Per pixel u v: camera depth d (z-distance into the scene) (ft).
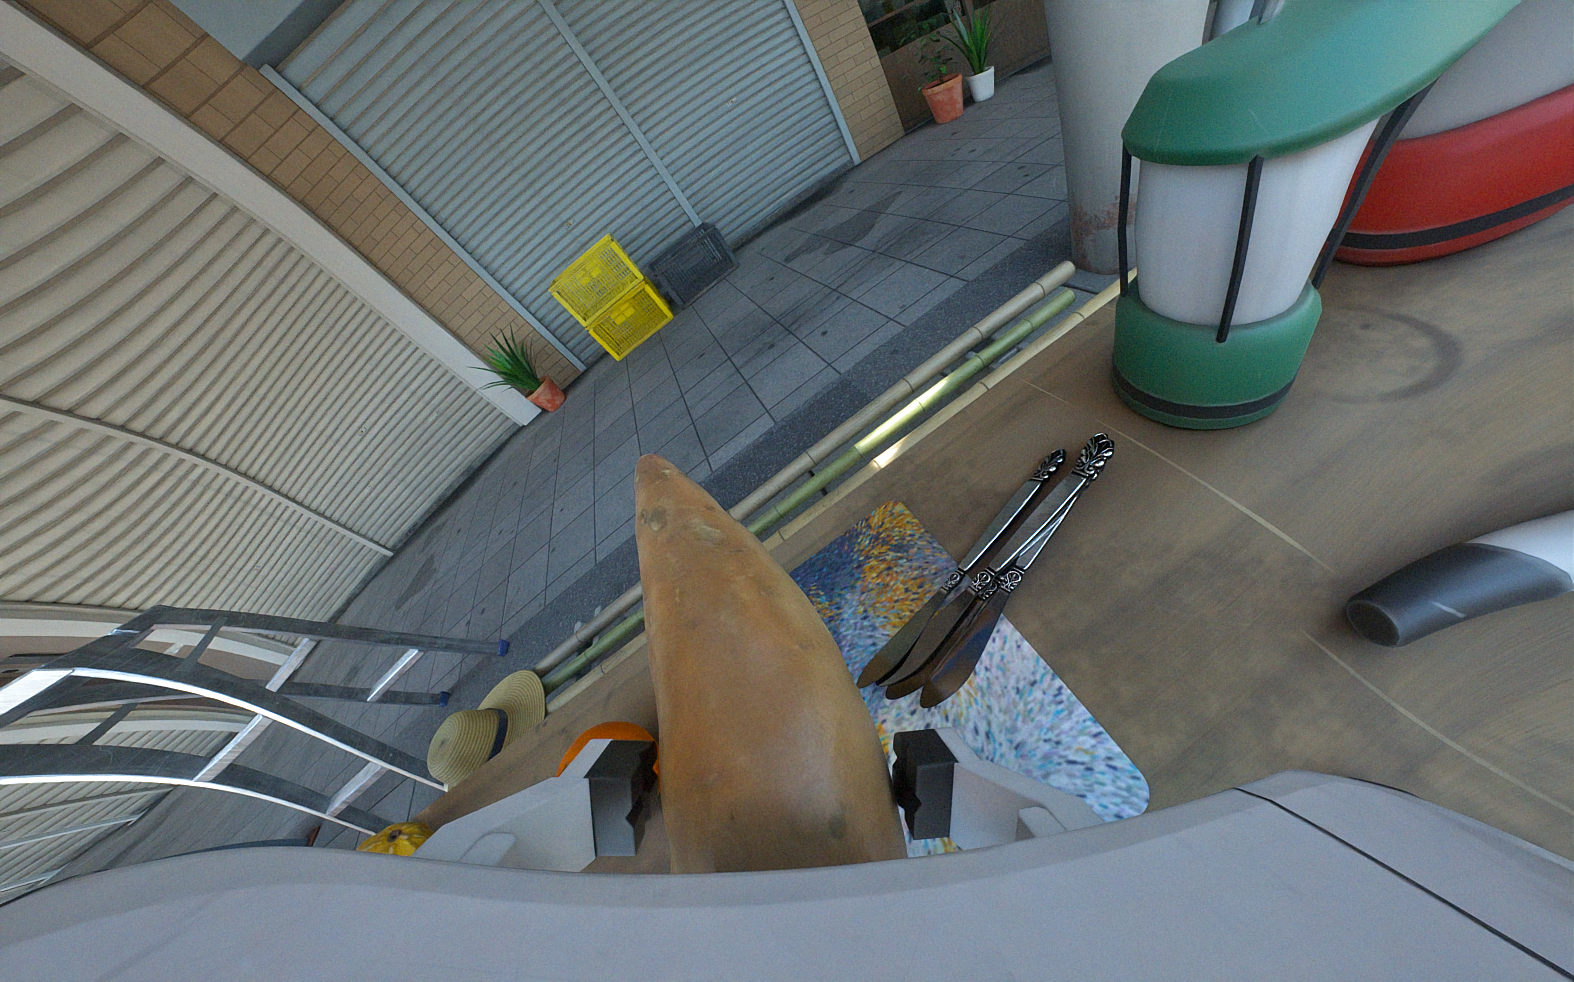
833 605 0.733
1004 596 0.577
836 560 0.790
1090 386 0.738
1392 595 0.318
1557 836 0.250
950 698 0.551
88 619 7.558
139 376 5.930
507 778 0.882
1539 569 0.280
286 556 8.913
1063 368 0.795
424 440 9.143
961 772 0.250
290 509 8.380
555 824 0.204
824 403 4.407
